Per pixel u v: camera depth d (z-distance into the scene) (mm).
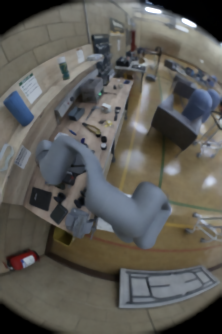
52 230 1331
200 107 1203
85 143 826
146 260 1193
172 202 1476
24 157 685
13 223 626
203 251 1051
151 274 1015
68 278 816
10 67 238
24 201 745
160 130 1528
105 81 1154
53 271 840
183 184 1555
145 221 212
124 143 1859
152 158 1741
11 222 603
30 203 727
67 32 358
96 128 925
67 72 623
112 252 1287
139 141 1861
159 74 3026
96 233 1401
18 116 427
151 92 2424
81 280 858
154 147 1809
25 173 731
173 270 1023
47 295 383
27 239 802
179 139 1342
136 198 243
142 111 2128
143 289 706
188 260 1057
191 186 1529
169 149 1785
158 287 701
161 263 1136
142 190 246
